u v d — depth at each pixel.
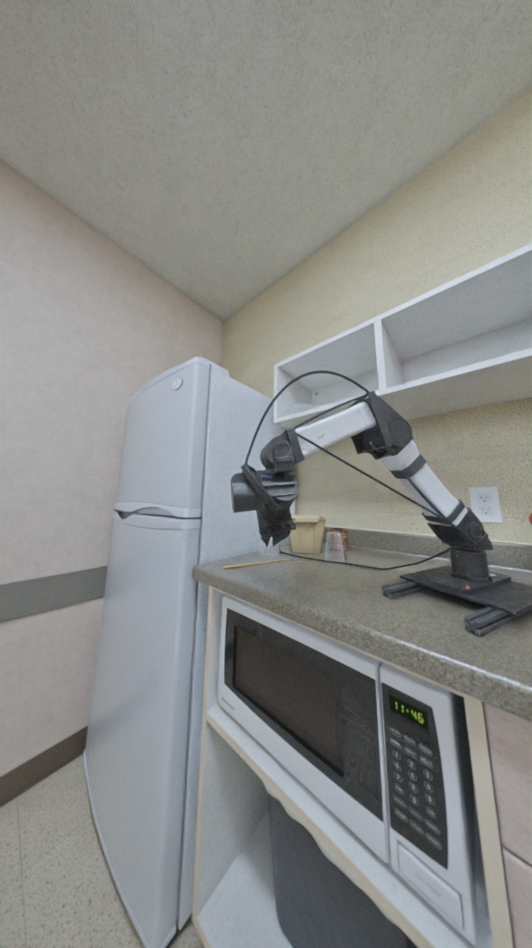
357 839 0.382
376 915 0.405
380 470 0.978
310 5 0.692
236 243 1.339
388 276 1.071
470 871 0.307
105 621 0.978
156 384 0.944
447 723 0.325
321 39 0.743
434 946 0.291
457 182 0.938
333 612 0.413
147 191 1.117
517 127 0.836
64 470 1.070
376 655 0.350
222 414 0.862
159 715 0.644
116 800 0.700
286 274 1.520
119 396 1.277
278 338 1.491
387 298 1.060
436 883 0.310
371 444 0.512
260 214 1.202
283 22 0.717
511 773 0.270
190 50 0.764
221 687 0.613
